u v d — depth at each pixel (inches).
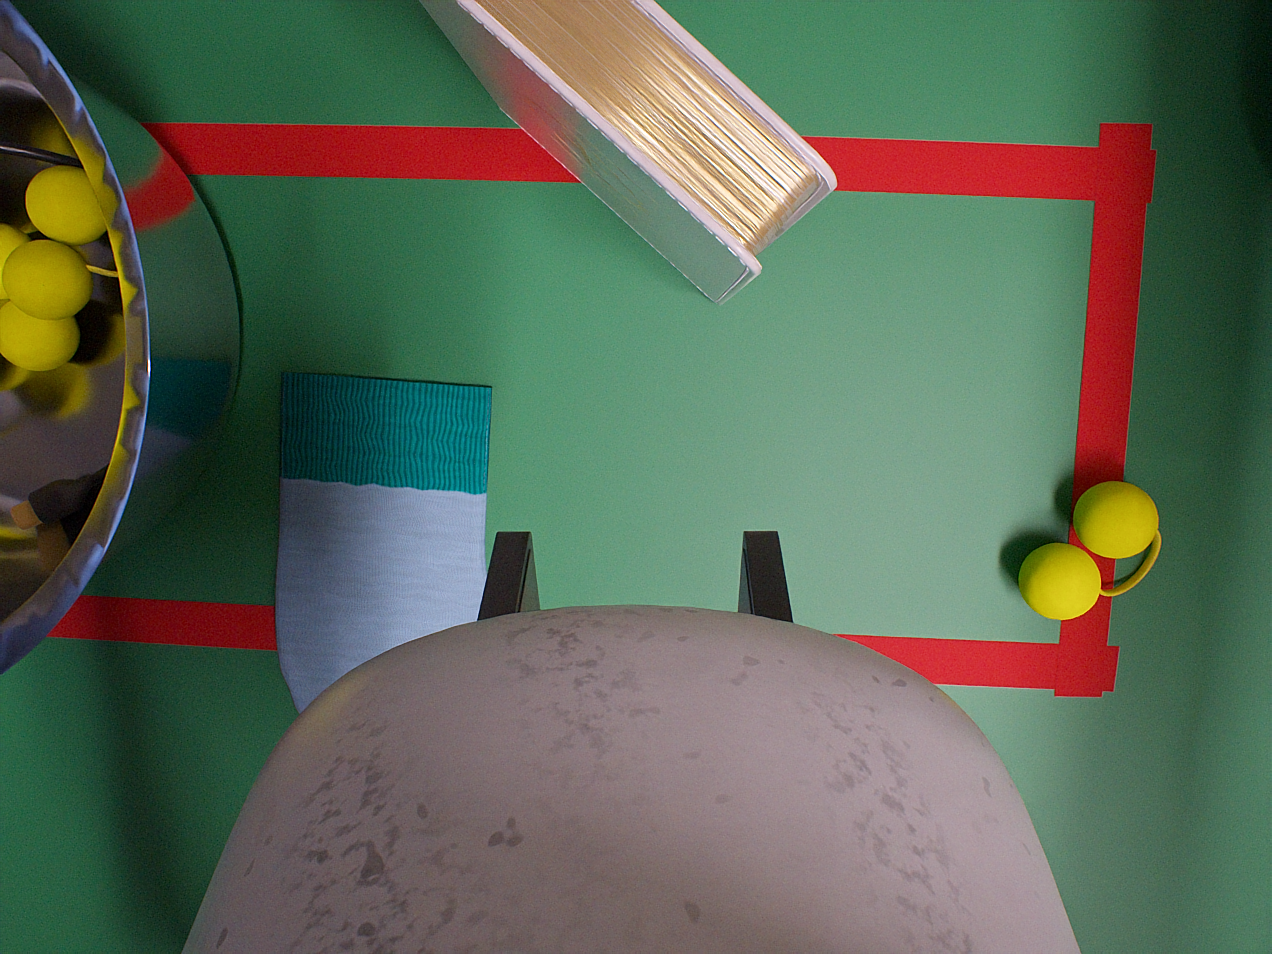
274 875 2.48
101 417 14.29
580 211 13.58
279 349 14.10
